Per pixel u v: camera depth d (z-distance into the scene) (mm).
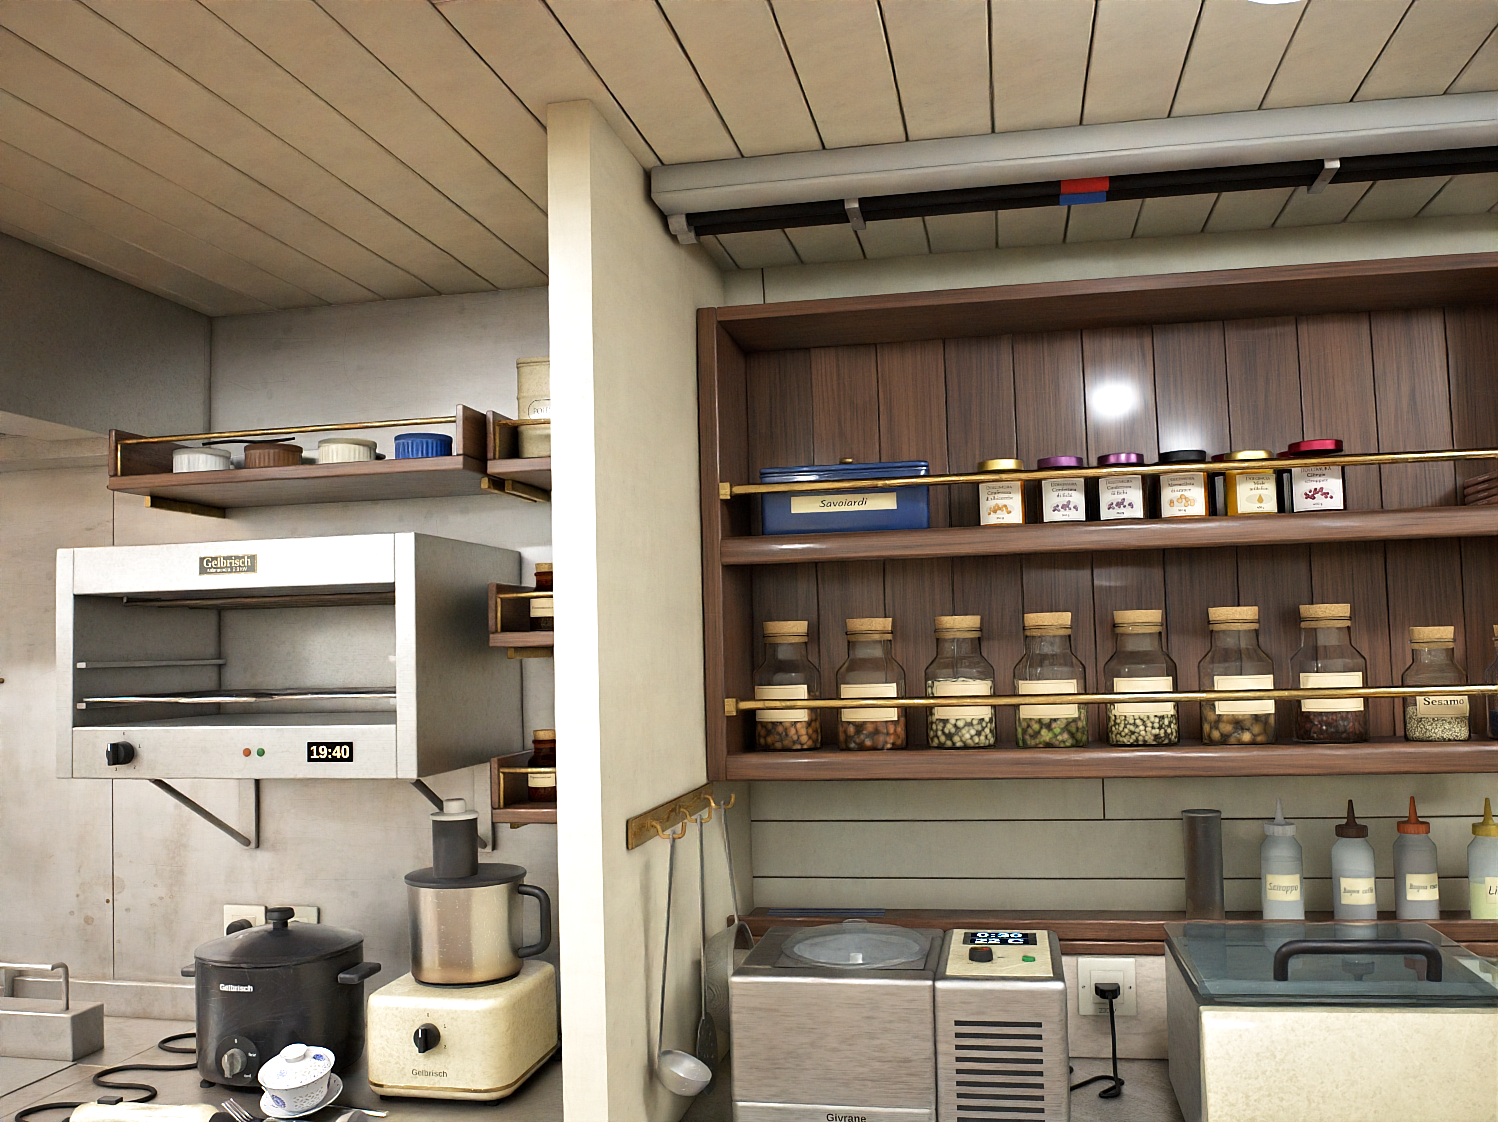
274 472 1937
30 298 1868
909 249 2039
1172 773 1745
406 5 1221
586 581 1413
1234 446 1968
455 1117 1732
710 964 1857
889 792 2139
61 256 1935
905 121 1537
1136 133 1539
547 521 2165
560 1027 2107
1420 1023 1338
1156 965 1840
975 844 2110
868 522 1893
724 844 1978
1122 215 1895
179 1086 1871
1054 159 1553
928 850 2124
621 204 1560
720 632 1883
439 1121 1718
